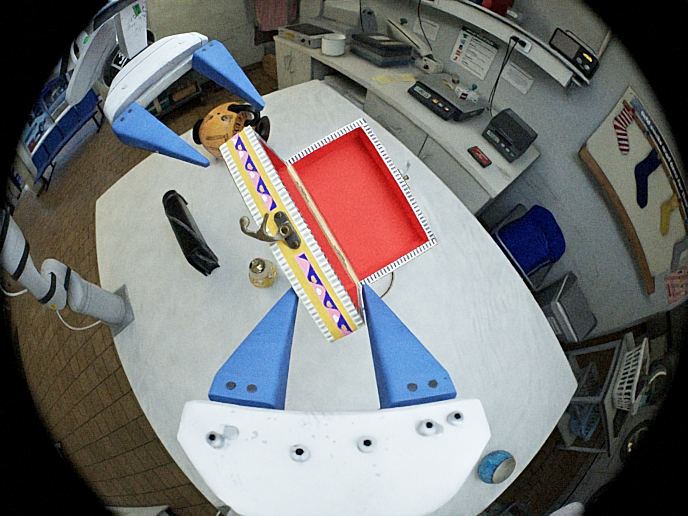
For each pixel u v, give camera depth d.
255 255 0.617
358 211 0.277
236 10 1.504
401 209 0.276
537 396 0.530
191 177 0.692
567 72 0.447
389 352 0.110
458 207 0.754
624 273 0.734
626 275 0.719
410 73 1.116
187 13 1.124
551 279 1.372
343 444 0.060
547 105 0.792
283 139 0.786
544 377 0.556
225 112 0.560
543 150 0.992
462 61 1.045
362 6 0.990
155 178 0.679
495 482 0.348
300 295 0.155
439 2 0.655
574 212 0.991
